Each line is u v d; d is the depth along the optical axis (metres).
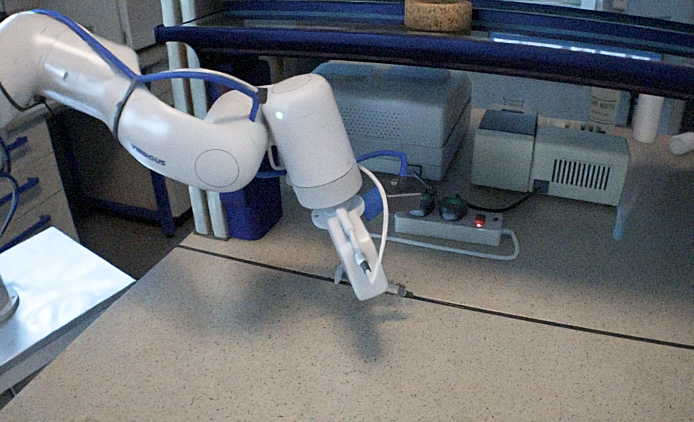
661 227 0.928
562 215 0.976
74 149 2.627
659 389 0.602
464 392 0.625
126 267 2.404
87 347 0.696
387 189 0.636
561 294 0.777
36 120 1.682
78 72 0.515
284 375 0.658
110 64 0.522
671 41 0.588
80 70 0.515
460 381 0.641
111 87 0.518
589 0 2.682
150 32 2.230
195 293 0.802
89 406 0.605
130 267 2.404
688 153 1.221
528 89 3.242
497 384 0.633
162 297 0.794
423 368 0.663
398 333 0.721
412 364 0.670
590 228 0.934
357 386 0.640
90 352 0.687
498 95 3.331
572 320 0.726
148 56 2.186
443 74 1.110
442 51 0.550
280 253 0.892
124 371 0.659
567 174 0.987
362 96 1.059
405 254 0.882
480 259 0.863
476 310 0.756
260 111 0.566
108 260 2.454
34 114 1.637
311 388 0.639
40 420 0.580
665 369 0.630
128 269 2.390
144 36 2.199
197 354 0.690
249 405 0.615
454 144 1.172
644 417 0.567
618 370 0.637
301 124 0.540
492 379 0.641
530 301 0.767
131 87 0.500
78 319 0.880
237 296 0.796
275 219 0.965
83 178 2.706
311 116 0.538
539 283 0.803
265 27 0.611
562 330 0.710
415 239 0.920
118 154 2.521
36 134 1.693
